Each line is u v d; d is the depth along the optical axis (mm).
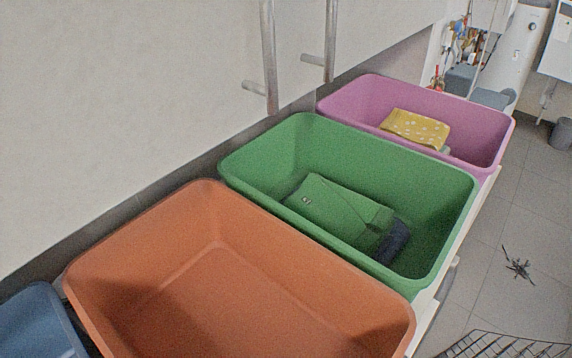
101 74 195
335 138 689
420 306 516
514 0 2108
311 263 445
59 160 196
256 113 331
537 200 2403
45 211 202
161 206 501
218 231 617
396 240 589
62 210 211
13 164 174
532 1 2378
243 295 547
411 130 768
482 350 1419
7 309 364
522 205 2372
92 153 213
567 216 2242
